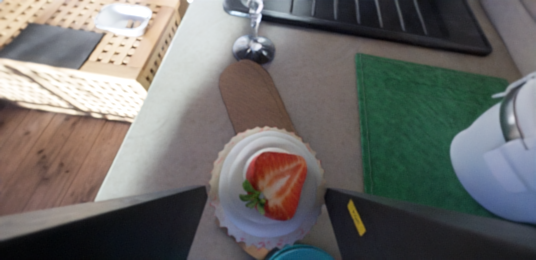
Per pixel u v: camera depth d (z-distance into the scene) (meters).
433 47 0.326
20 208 0.924
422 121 0.256
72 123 1.126
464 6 0.383
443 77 0.295
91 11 0.843
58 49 0.733
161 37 0.835
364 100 0.262
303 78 0.274
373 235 0.060
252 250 0.172
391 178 0.218
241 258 0.176
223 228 0.181
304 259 0.141
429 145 0.241
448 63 0.316
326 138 0.237
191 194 0.085
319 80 0.275
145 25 0.764
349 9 0.351
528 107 0.160
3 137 1.057
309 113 0.250
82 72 0.707
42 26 0.774
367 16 0.347
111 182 0.194
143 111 0.230
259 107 0.242
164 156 0.209
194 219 0.089
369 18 0.345
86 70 0.711
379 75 0.285
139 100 0.888
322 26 0.317
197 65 0.267
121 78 0.712
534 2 0.323
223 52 0.282
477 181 0.203
